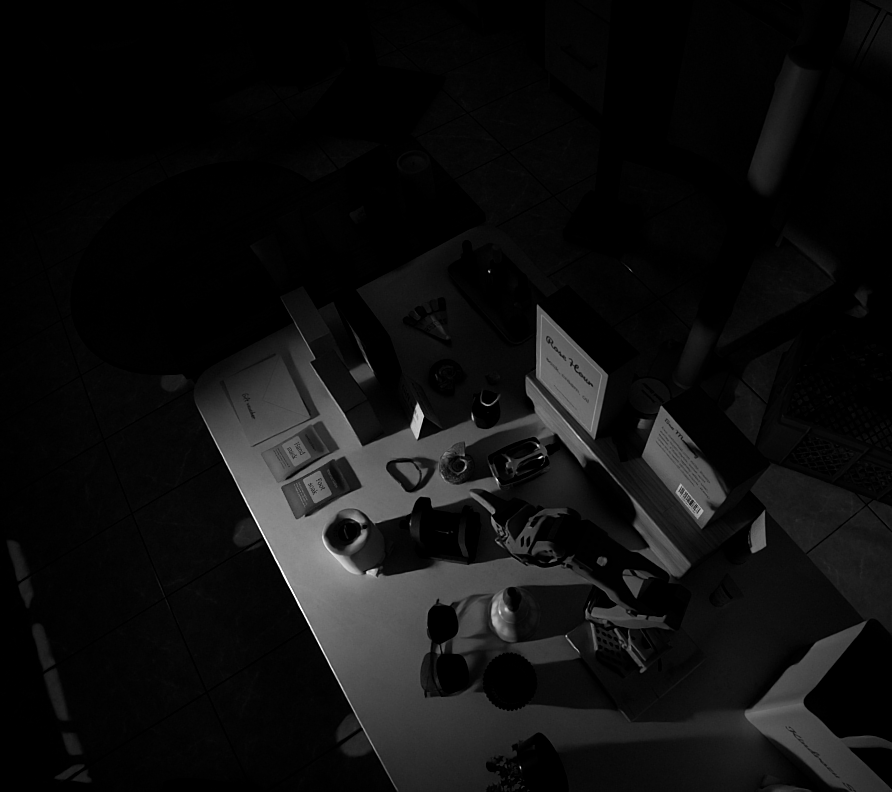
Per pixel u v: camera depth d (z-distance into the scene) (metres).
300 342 1.193
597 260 2.217
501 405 1.110
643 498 0.923
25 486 1.926
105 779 1.533
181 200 2.463
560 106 2.601
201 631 1.699
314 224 1.344
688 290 2.137
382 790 1.505
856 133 1.668
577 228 2.246
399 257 1.290
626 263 2.204
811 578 0.947
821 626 0.914
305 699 1.609
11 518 1.878
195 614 1.721
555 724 0.875
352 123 2.601
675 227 2.268
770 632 0.915
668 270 2.181
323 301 1.257
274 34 2.985
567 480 1.038
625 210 2.271
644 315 2.100
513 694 0.864
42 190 2.566
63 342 2.180
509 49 2.805
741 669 0.894
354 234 1.325
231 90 2.790
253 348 1.192
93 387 2.083
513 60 2.764
